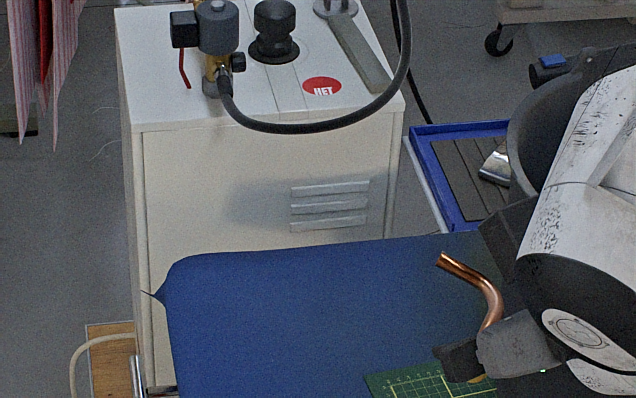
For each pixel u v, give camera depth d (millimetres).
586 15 3362
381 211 1544
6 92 3211
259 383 1225
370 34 1565
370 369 1249
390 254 1370
